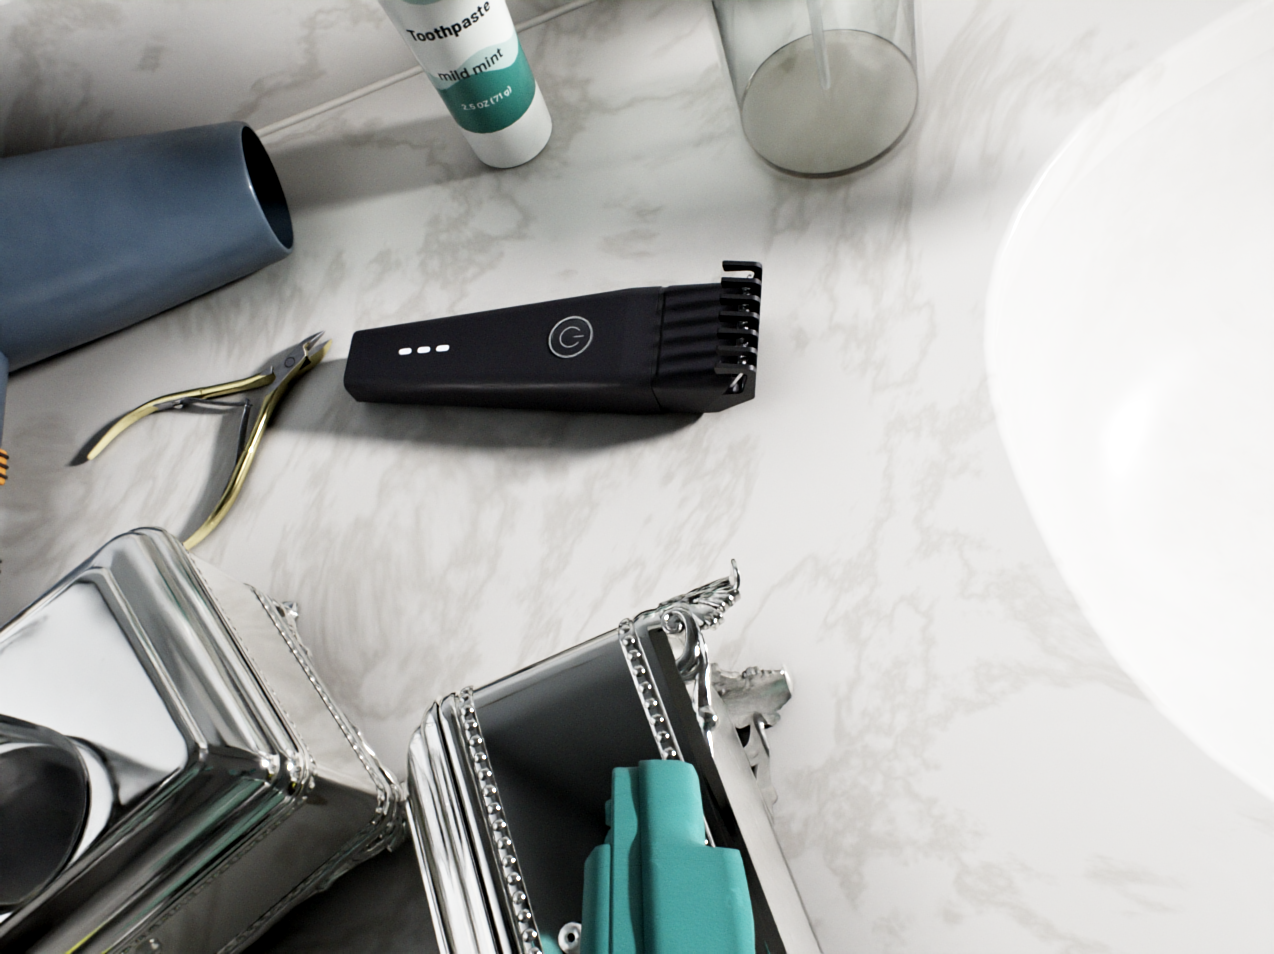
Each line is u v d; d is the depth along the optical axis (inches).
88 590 13.24
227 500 17.95
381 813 14.24
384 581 16.94
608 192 18.70
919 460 15.64
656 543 16.11
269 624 15.37
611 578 16.07
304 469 18.06
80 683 12.77
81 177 17.90
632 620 11.50
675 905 4.65
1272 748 18.30
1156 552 20.06
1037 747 13.87
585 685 11.27
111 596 13.14
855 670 14.75
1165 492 20.56
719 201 18.10
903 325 16.48
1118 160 18.59
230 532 17.94
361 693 16.33
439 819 11.21
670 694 10.99
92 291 18.20
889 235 17.11
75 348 20.23
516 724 11.29
